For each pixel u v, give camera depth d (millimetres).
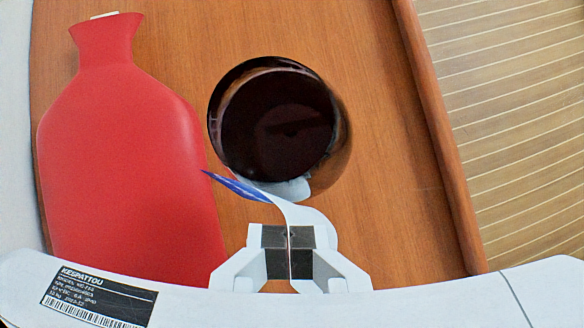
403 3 418
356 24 443
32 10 437
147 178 314
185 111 356
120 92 350
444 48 1420
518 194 1211
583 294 90
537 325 82
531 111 1332
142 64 413
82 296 76
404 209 366
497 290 99
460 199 340
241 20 440
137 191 307
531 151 1273
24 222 296
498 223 1170
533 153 1270
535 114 1328
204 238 305
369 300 98
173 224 301
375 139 394
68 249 275
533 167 1249
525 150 1275
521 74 1388
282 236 138
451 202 354
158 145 330
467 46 1426
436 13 1473
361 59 428
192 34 431
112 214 295
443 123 368
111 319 72
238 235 347
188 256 292
